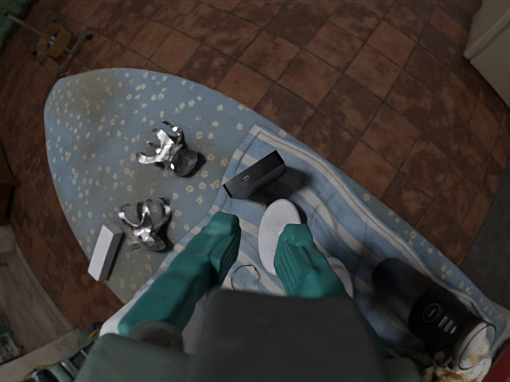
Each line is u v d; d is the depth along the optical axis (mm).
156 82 368
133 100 373
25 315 1488
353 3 1184
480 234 1057
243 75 1250
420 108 1130
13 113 1551
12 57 1669
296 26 1223
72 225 384
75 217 383
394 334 310
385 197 1147
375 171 1157
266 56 1238
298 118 1209
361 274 322
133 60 1344
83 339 1130
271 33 1239
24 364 660
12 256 1503
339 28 1193
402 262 287
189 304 92
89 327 1219
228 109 351
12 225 1499
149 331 65
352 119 1177
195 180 354
